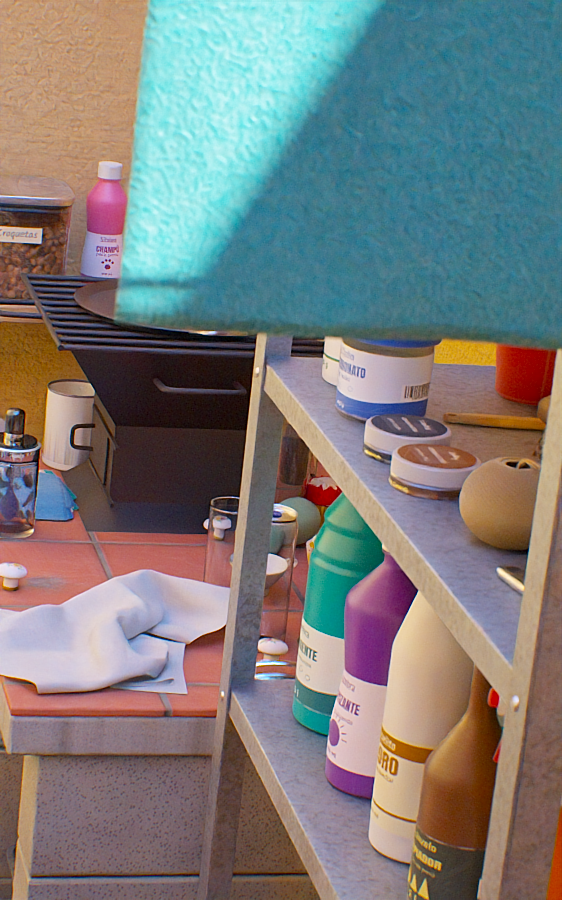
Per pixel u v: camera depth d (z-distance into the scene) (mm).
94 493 3061
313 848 2072
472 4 1085
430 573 1776
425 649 2008
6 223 3383
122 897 2543
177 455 3011
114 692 2503
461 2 1083
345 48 1075
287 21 1067
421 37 1083
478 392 2275
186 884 2556
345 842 2088
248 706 2353
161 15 1052
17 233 3297
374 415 2120
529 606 1558
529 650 1555
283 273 1100
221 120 1071
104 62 3446
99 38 3434
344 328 1115
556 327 1139
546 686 1556
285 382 2234
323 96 1079
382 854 2073
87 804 2500
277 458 2359
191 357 2897
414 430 2025
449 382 2299
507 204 1117
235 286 1096
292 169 1087
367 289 1111
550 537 1525
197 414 2984
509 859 1590
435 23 1083
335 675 2282
